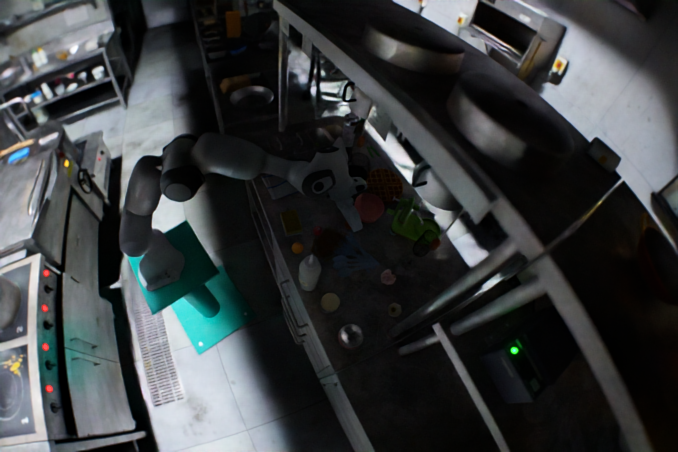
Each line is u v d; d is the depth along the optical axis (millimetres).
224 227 2025
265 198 1171
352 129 1190
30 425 485
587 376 513
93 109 2719
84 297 1135
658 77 942
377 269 1045
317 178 825
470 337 570
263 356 1552
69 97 2548
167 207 2057
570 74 1552
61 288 962
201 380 1408
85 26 2122
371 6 853
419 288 1018
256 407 1372
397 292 1000
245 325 1645
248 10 2262
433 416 752
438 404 776
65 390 871
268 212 1132
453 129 424
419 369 843
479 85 413
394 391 796
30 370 594
